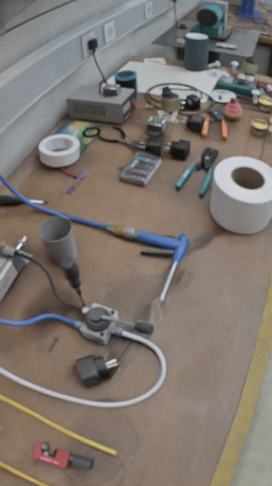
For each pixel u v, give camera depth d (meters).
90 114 1.048
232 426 1.303
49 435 0.522
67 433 0.519
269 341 1.529
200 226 0.787
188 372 0.590
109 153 0.961
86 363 0.558
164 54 1.879
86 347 0.625
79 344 0.629
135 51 1.490
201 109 1.098
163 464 0.490
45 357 0.613
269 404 1.347
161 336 0.634
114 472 0.483
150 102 1.122
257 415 1.322
